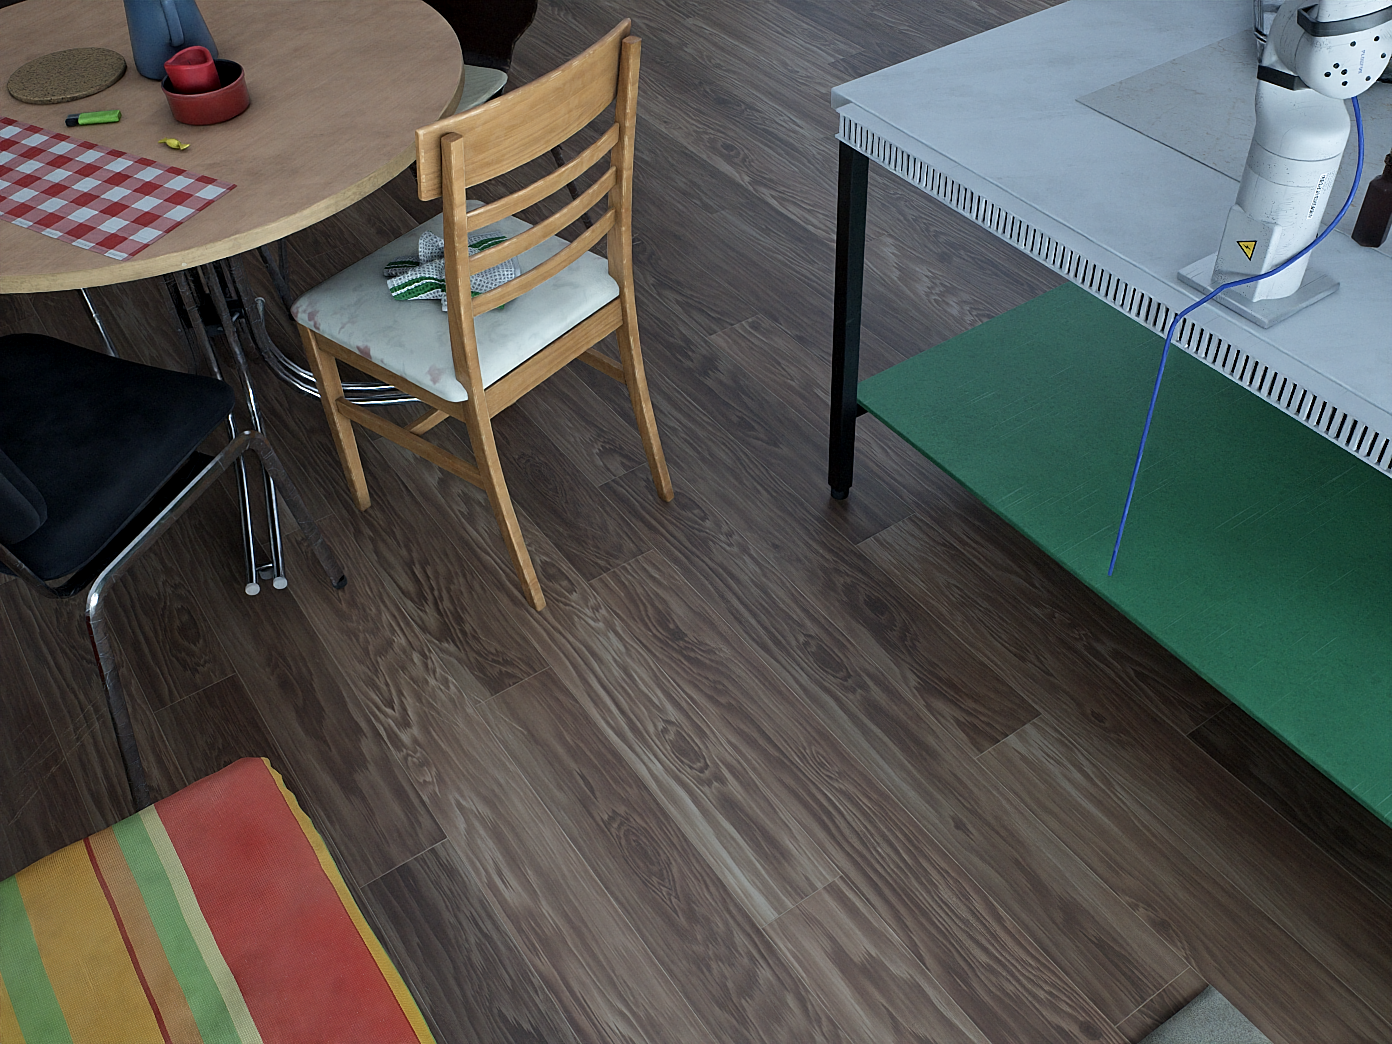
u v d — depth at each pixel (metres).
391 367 2.062
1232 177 1.688
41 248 1.811
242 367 2.453
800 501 2.453
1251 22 2.015
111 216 1.863
